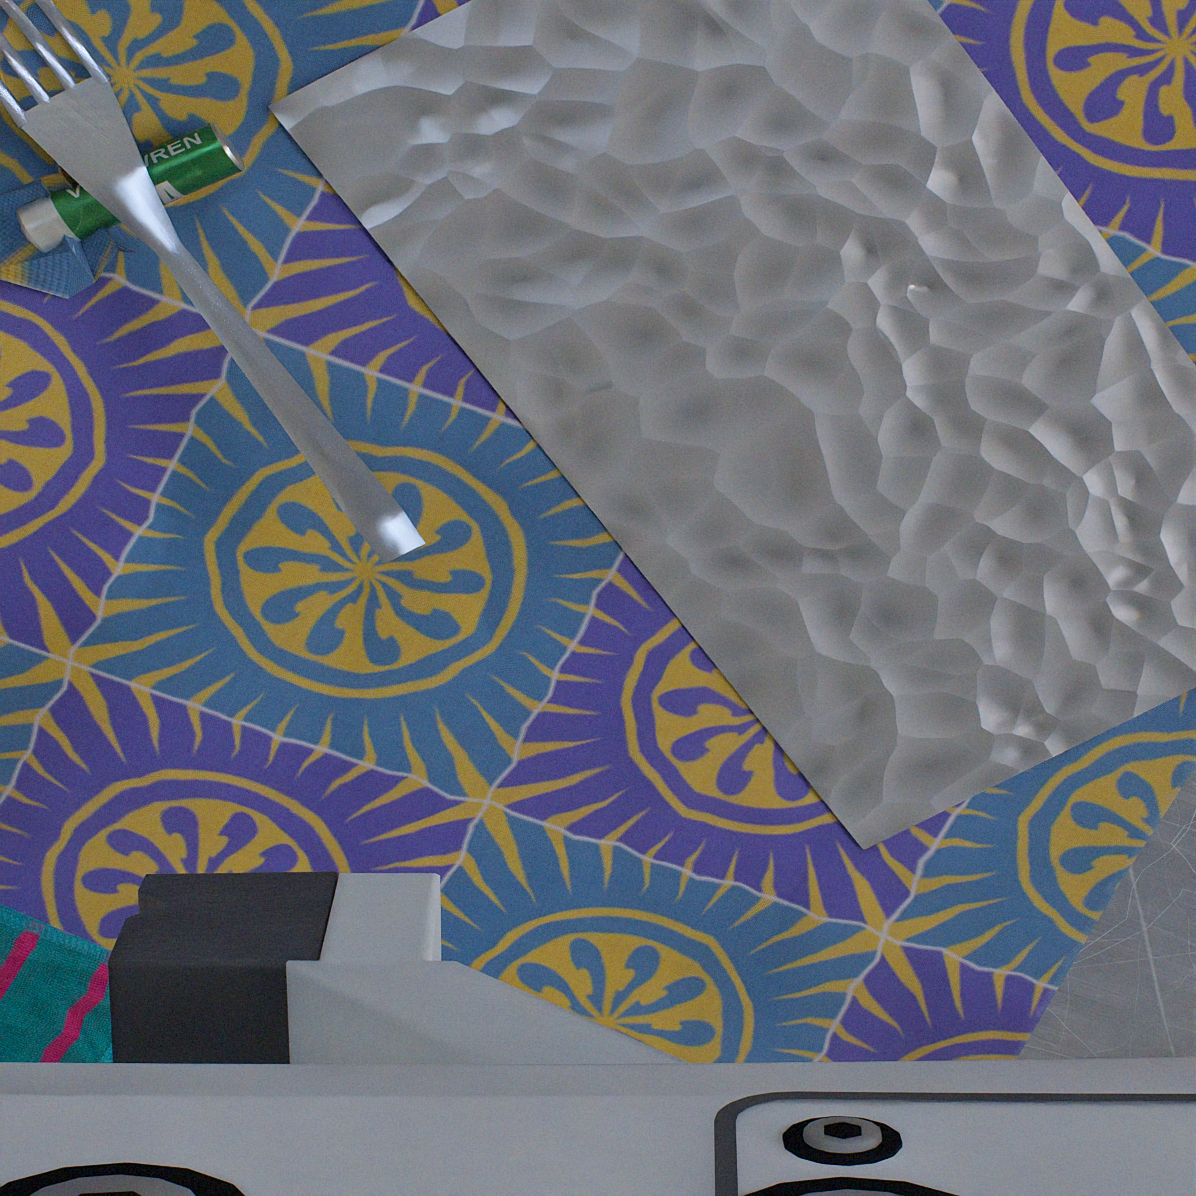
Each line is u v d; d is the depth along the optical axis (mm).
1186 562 655
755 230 630
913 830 672
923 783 668
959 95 623
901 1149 86
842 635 657
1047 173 629
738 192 628
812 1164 85
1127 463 648
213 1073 93
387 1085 91
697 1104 89
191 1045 128
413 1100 89
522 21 616
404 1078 92
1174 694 664
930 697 662
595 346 637
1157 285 638
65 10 613
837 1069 94
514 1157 85
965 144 626
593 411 641
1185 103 627
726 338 637
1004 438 646
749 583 653
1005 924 680
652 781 667
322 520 647
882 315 637
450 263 630
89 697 657
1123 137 628
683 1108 89
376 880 139
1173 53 623
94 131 610
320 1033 124
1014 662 661
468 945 677
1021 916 679
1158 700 664
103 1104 89
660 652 658
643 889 674
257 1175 83
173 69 617
